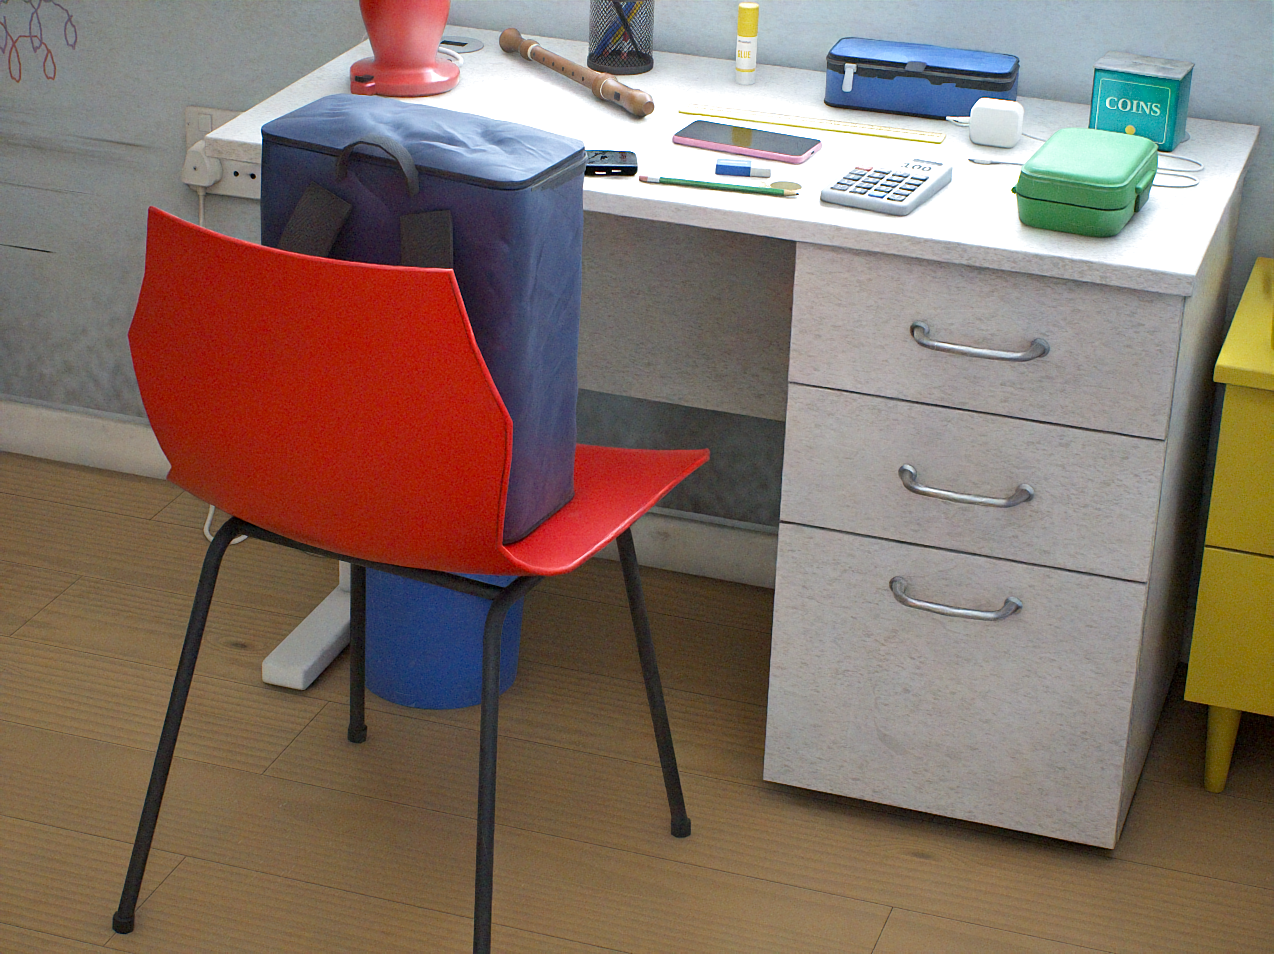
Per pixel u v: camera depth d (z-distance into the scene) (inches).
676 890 118.19
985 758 120.43
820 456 117.38
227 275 99.42
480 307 103.38
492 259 102.31
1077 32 129.17
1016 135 122.26
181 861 118.86
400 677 131.38
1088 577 115.54
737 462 143.59
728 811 124.32
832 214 113.40
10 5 147.05
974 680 119.13
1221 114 128.48
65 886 116.75
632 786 126.03
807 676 121.72
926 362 114.16
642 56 133.56
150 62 145.65
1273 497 118.76
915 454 115.92
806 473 117.90
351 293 97.19
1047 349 112.09
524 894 117.47
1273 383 116.31
